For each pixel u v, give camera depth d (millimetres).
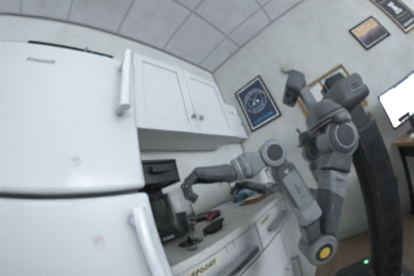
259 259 424
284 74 1546
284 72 1545
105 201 202
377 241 276
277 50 1595
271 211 621
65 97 209
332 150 300
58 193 150
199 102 1174
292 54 1467
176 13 1252
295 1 1295
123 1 907
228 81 2108
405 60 533
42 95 167
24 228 74
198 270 278
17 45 110
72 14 727
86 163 204
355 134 273
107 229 180
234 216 608
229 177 326
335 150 294
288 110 1516
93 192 199
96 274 123
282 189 321
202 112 1140
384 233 241
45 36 575
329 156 303
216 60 2100
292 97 577
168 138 918
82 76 252
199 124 1035
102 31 1086
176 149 1152
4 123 91
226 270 308
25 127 128
